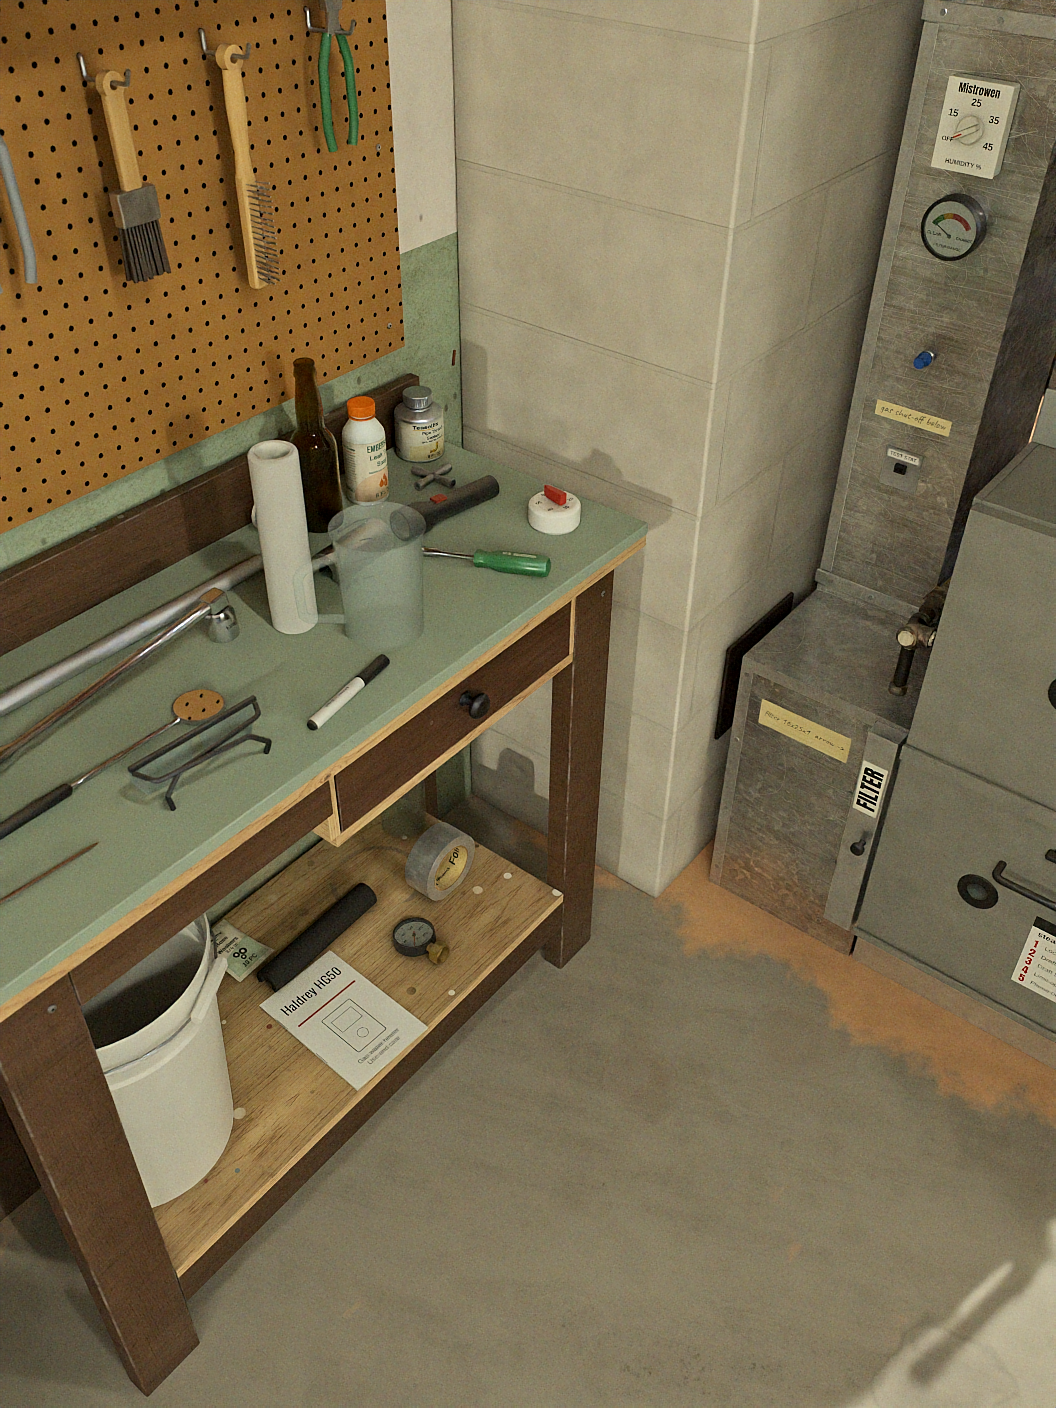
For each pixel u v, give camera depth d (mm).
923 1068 2016
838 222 1739
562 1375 1643
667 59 1454
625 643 1995
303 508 1381
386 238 1652
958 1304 1722
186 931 1597
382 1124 1925
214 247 1438
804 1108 1956
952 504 1899
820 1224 1809
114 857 1185
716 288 1566
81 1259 1394
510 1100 1960
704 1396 1625
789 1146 1905
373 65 1516
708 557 1849
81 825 1218
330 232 1570
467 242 1784
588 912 2153
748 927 2240
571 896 2063
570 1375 1643
